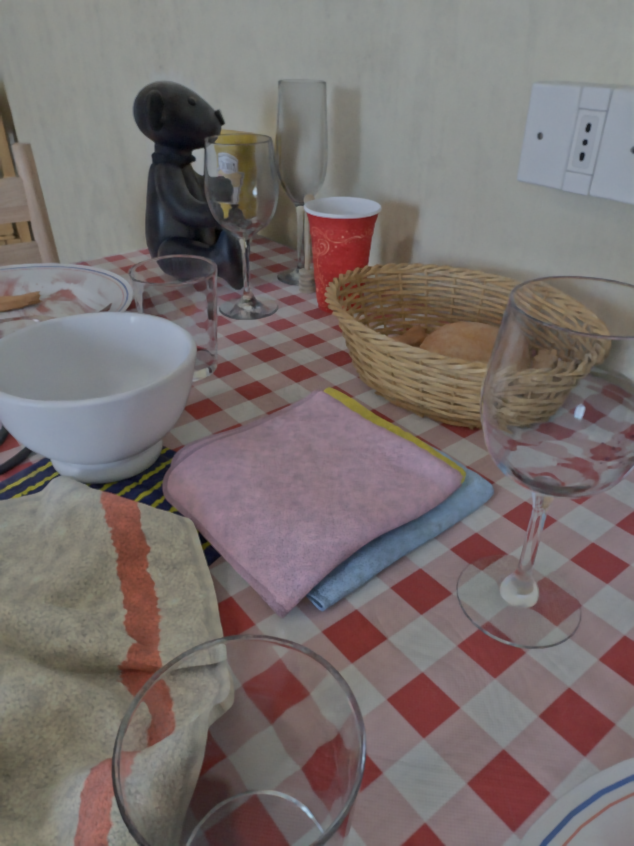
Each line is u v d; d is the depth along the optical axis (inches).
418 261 28.64
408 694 11.83
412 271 24.12
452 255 26.94
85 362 18.78
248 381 22.07
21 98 65.96
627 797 9.44
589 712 11.51
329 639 12.89
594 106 19.00
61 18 50.99
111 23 44.45
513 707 11.60
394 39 25.55
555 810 9.22
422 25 24.28
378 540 14.74
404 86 25.95
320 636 12.95
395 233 29.20
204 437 17.65
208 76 37.06
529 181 21.55
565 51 20.35
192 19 36.40
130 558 13.72
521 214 23.63
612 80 19.52
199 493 15.50
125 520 13.96
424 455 16.25
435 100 24.97
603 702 11.68
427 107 25.39
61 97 56.83
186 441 18.94
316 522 14.25
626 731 11.21
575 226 22.09
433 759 10.79
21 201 38.90
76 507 14.57
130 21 42.21
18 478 17.17
